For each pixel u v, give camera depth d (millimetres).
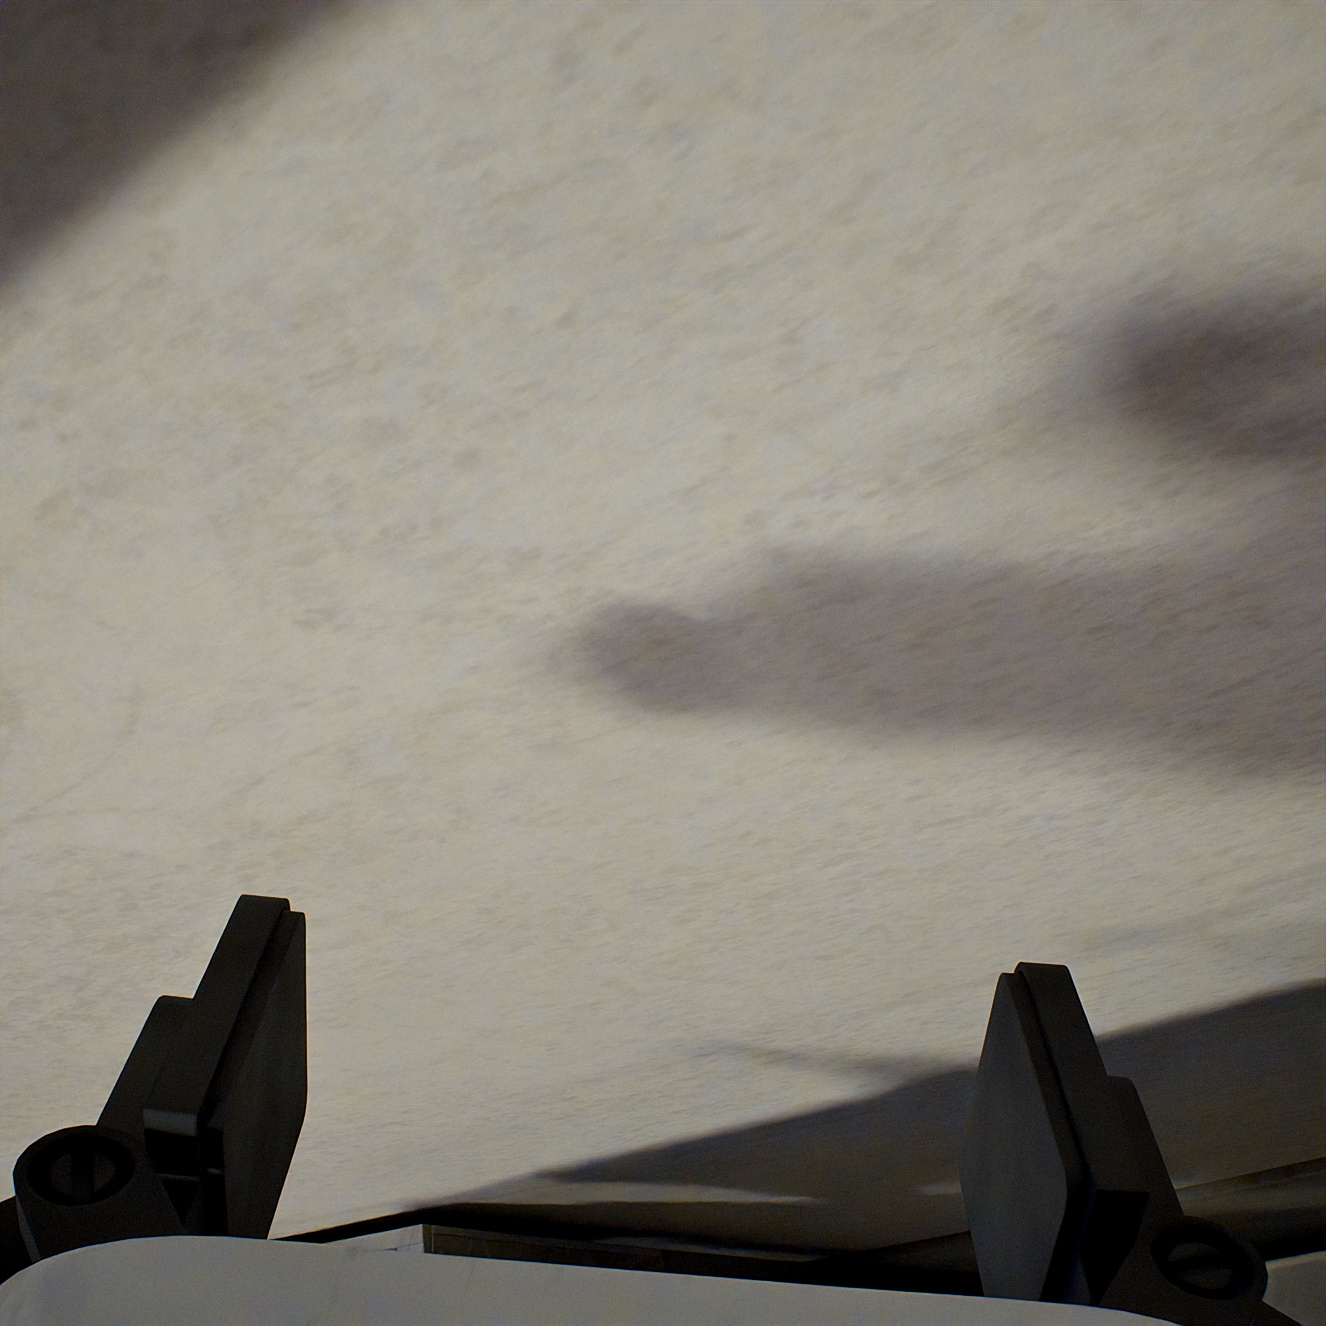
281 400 210
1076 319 207
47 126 165
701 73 167
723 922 409
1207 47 167
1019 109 174
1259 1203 940
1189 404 225
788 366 212
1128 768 341
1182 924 444
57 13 152
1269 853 398
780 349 208
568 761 316
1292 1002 536
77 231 179
